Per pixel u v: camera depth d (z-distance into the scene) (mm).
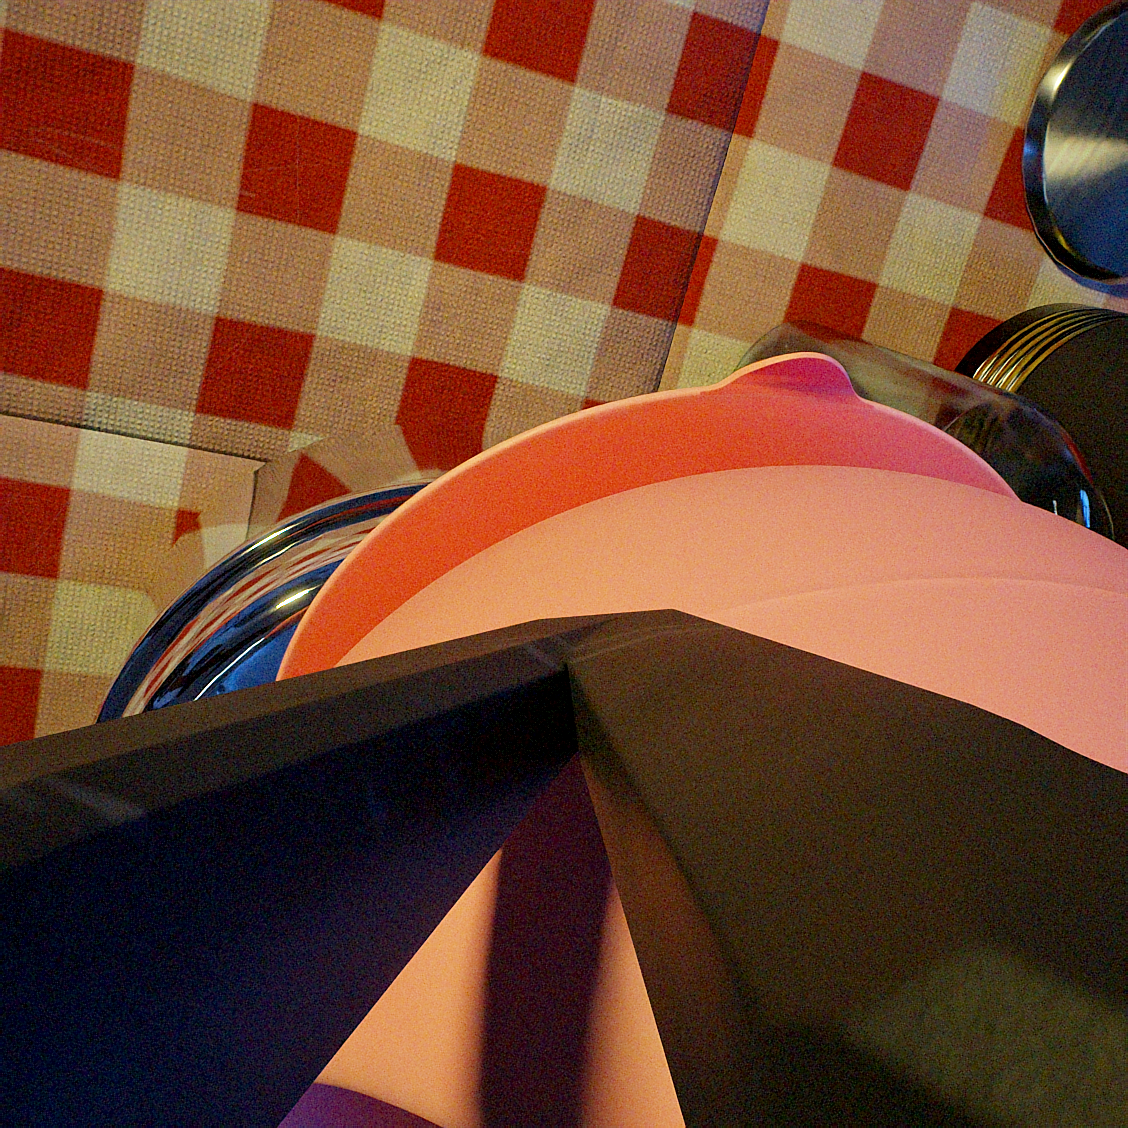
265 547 213
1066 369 282
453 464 243
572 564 97
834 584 88
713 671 52
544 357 288
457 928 78
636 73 270
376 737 51
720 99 277
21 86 237
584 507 111
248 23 246
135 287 257
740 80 277
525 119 267
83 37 238
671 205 283
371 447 257
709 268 291
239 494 259
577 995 73
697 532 96
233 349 268
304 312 269
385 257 270
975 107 294
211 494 278
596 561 96
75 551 273
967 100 293
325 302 270
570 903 76
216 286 262
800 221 293
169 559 263
